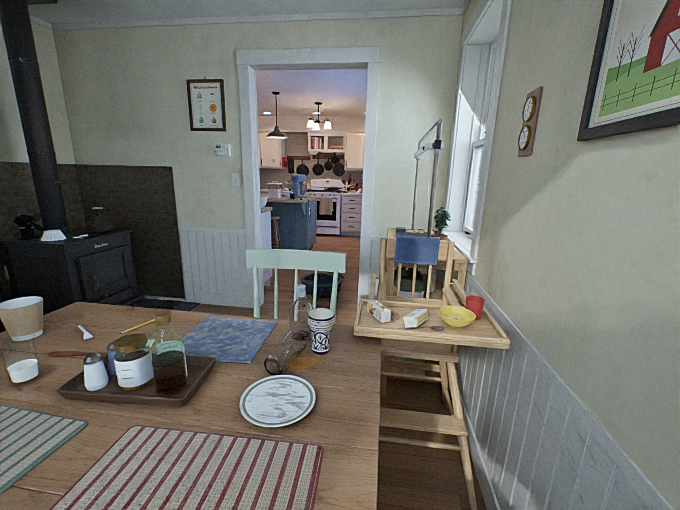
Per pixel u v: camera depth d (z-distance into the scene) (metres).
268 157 6.859
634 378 0.587
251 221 2.823
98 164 2.908
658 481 0.525
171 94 2.662
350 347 0.966
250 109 2.595
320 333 0.896
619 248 0.643
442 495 1.289
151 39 2.576
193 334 1.009
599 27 0.718
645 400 0.560
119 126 2.791
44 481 0.527
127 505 0.490
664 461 0.517
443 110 2.410
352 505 0.502
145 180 2.848
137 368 0.729
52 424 0.642
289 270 4.256
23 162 2.486
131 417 0.669
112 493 0.508
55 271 2.210
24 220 2.203
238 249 2.922
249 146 2.664
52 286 2.245
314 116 6.515
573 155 0.822
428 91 2.393
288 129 6.649
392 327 1.029
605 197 0.693
